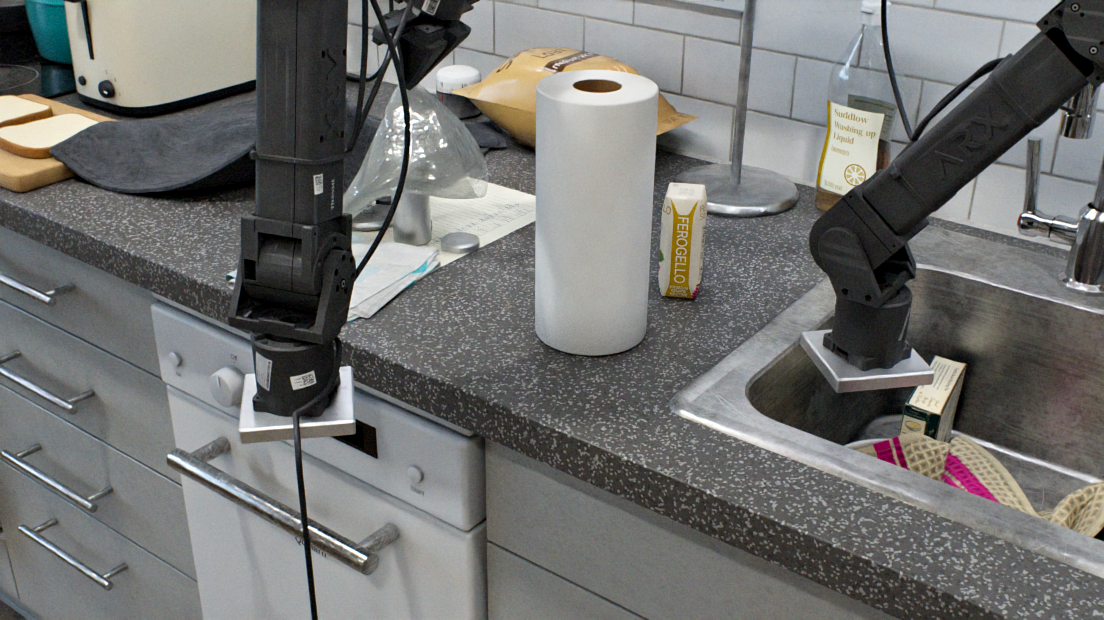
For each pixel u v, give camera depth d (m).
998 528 0.806
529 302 1.111
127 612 1.614
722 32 1.399
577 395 0.961
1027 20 1.188
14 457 1.557
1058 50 0.804
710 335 1.058
